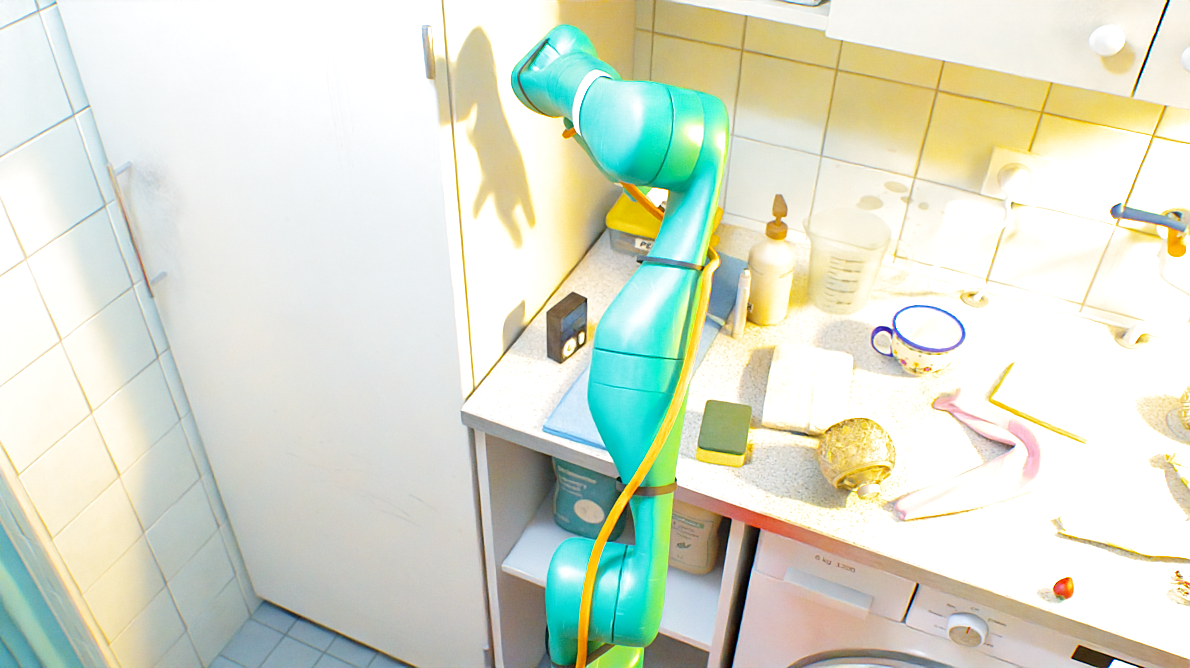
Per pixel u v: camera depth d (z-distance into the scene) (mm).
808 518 1312
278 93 1262
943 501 1306
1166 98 1108
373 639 2091
